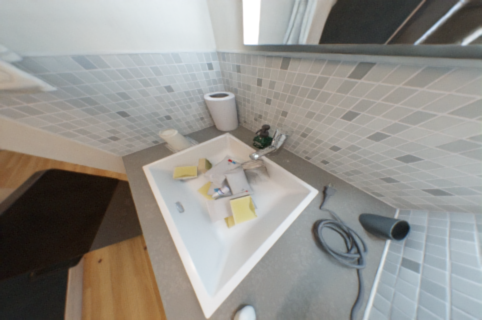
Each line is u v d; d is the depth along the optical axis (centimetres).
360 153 22.6
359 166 24.9
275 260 19.5
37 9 15.1
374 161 21.9
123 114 29.0
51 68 18.6
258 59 23.7
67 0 15.8
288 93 24.4
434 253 16.2
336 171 30.8
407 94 13.5
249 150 37.5
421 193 20.1
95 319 56.3
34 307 50.5
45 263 37.1
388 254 19.7
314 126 25.6
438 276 14.4
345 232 22.4
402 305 14.3
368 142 20.2
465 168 14.5
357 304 15.9
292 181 29.9
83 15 17.1
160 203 24.5
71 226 45.4
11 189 74.8
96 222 52.9
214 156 45.3
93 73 21.4
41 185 42.7
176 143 36.2
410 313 13.4
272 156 37.3
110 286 64.0
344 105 18.8
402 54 12.3
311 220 23.9
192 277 16.8
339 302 16.3
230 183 29.9
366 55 13.6
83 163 32.8
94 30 18.5
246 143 42.4
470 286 12.4
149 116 33.1
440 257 15.6
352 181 29.4
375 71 14.0
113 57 21.4
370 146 20.5
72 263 47.2
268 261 19.4
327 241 21.4
